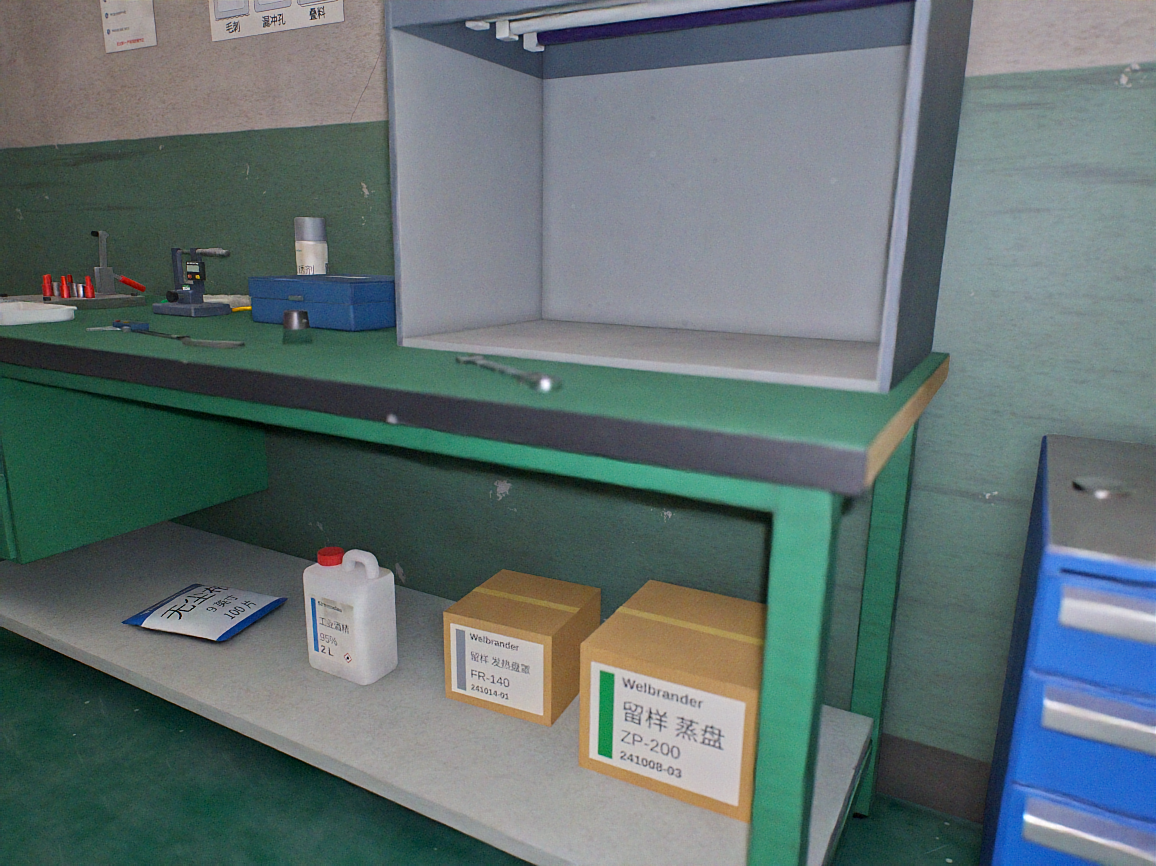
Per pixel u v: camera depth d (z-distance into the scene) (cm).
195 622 153.4
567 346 115.1
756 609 126.6
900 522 124.8
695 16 120.9
